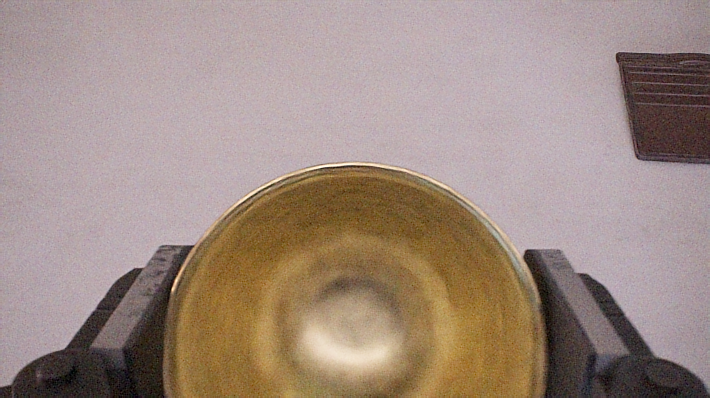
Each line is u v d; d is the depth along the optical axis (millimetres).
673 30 431
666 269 331
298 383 144
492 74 406
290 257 144
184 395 104
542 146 374
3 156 366
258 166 364
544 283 107
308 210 129
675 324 314
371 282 152
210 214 346
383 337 151
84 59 410
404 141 375
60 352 84
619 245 338
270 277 143
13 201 350
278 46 418
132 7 437
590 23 433
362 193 122
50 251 333
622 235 342
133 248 334
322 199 124
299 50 416
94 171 361
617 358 86
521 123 384
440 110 389
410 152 371
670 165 368
